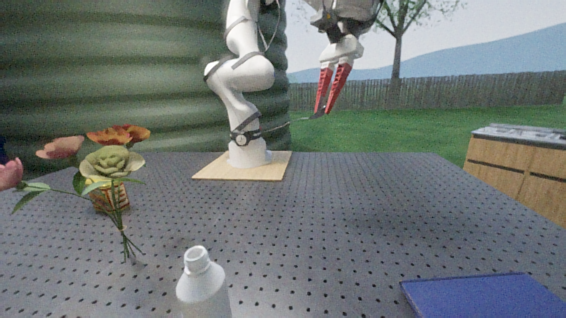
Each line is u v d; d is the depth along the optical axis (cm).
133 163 32.9
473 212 50.6
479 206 52.9
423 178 69.6
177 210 57.2
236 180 73.8
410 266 36.7
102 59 149.5
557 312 26.5
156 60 159.8
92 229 50.7
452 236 43.2
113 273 38.0
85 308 32.0
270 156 92.2
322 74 46.7
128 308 31.7
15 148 181.8
